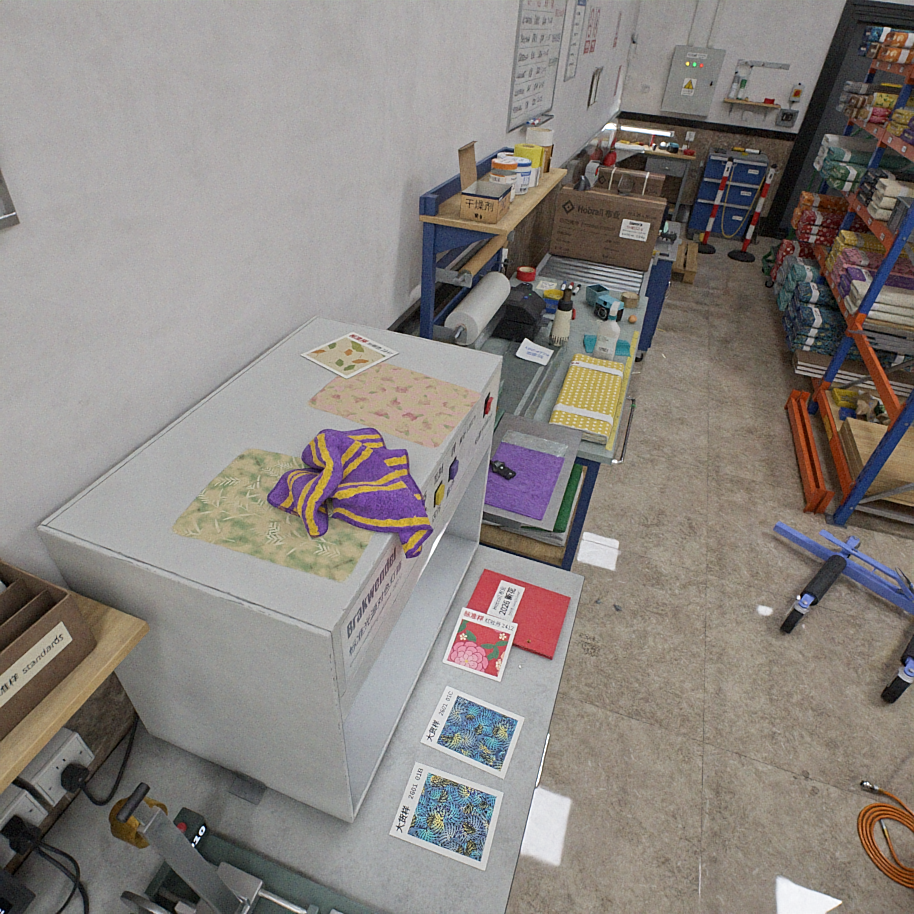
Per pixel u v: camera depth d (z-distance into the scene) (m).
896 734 2.019
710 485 3.055
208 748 1.002
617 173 5.070
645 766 1.883
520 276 3.124
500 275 2.275
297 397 1.010
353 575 0.711
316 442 0.807
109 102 0.755
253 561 0.717
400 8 1.401
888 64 3.845
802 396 3.634
